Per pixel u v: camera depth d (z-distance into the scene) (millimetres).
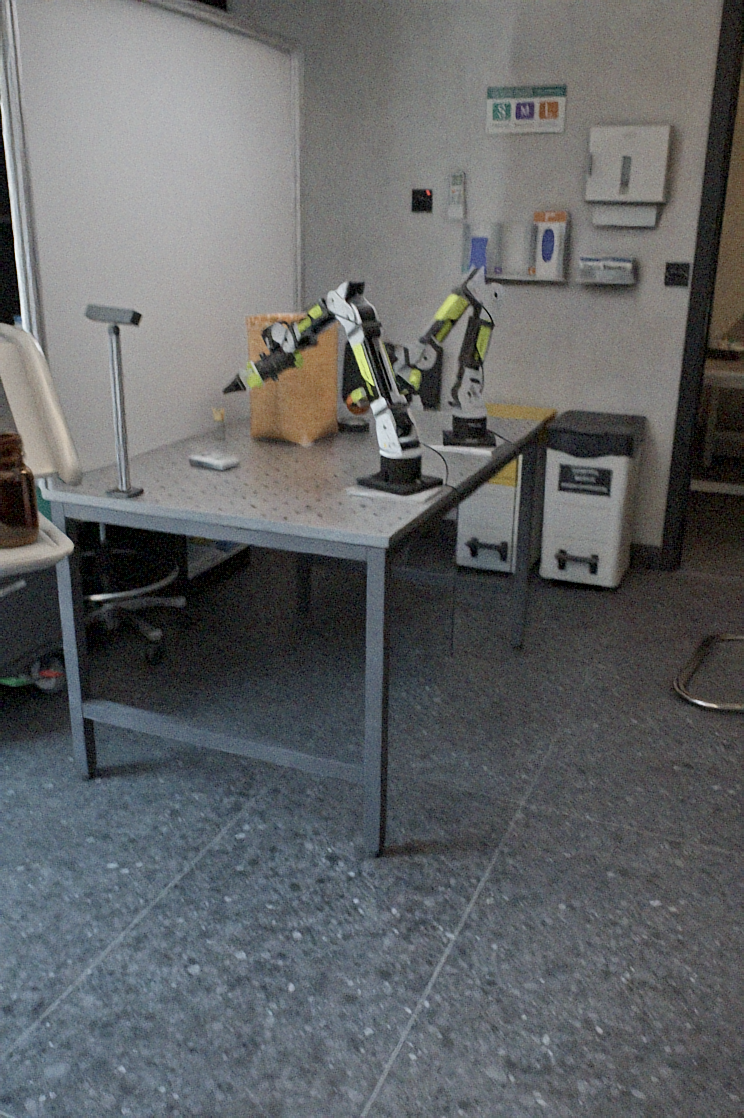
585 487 3680
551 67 3637
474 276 2551
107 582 3221
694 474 5554
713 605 3672
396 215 4029
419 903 2062
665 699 2949
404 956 1914
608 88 3583
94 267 2309
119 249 2384
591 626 3470
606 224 3723
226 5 4045
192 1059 1675
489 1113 1581
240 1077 1641
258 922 2001
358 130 3987
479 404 2653
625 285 3761
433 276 4044
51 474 930
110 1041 1709
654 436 3885
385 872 2158
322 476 2382
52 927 1980
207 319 2783
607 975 1871
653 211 3592
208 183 2694
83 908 2035
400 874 2152
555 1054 1693
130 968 1875
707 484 4507
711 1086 1634
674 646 3315
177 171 2556
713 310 6158
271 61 2908
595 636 3388
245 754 2260
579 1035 1733
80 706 2418
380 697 2070
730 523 4666
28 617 2710
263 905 2050
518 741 2703
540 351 3962
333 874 2149
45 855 2202
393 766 2574
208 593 3732
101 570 3214
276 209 3055
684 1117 1577
